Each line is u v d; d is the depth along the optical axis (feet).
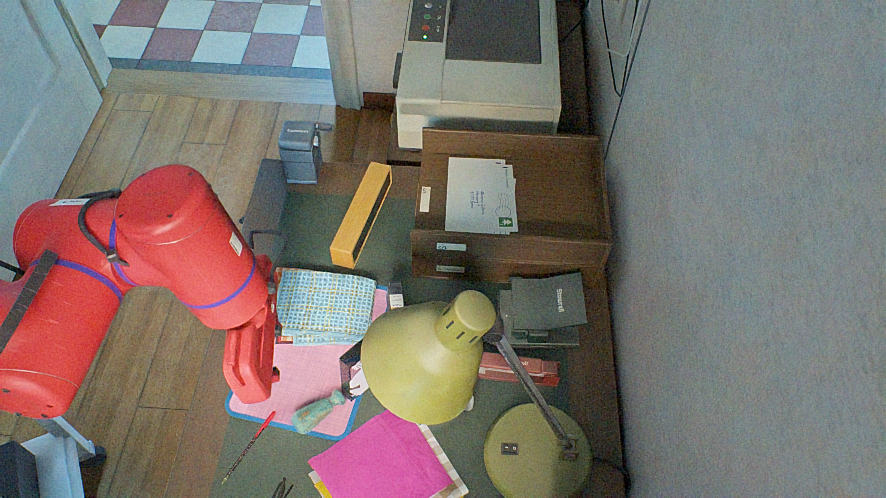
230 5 9.838
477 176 4.410
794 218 2.051
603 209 4.057
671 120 3.351
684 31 3.227
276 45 9.348
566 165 4.503
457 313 2.452
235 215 7.659
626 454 3.833
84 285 2.427
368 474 3.513
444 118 4.729
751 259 2.337
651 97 3.744
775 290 2.146
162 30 9.494
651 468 3.346
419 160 4.971
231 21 9.630
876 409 1.601
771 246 2.192
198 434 3.678
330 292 4.104
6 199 6.926
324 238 4.434
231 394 3.800
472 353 2.635
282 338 3.982
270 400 3.783
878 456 1.583
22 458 5.105
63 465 5.315
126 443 6.158
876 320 1.621
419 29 5.030
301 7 9.837
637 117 4.029
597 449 3.664
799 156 2.042
